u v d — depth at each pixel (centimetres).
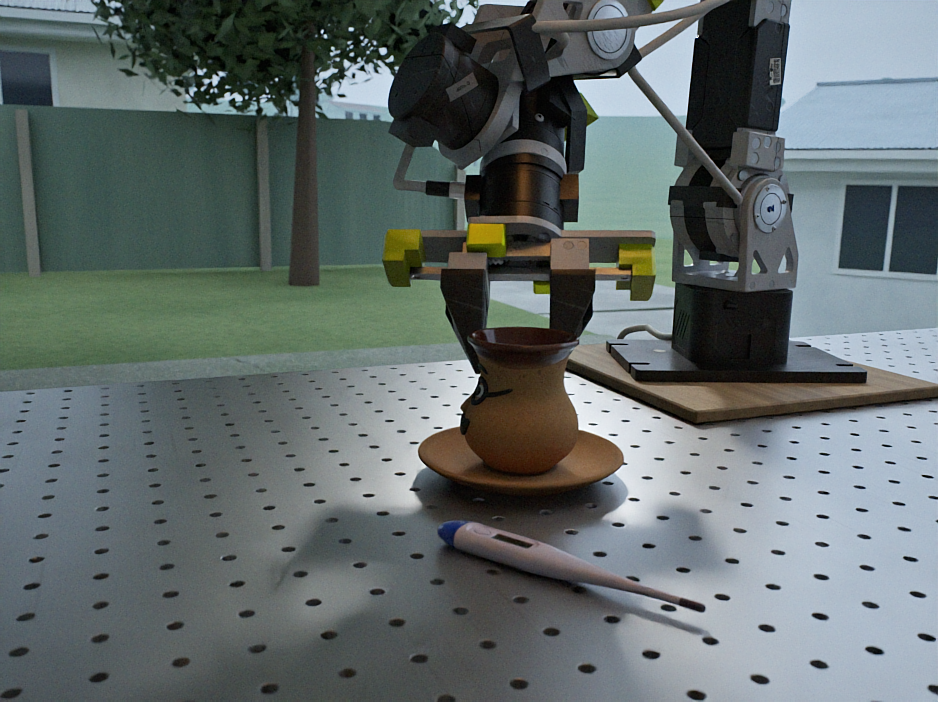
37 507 42.0
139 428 55.1
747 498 44.7
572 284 49.7
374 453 51.0
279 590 34.0
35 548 37.4
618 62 56.0
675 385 64.9
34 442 52.0
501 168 54.2
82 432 54.1
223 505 42.6
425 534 39.6
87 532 39.2
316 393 64.7
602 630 31.4
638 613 32.7
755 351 68.3
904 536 40.2
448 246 54.1
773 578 35.7
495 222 51.8
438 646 30.1
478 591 34.2
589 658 29.6
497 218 51.9
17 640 30.1
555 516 41.9
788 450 52.8
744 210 65.3
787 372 66.2
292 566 36.1
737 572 36.2
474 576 35.5
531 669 28.8
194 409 59.8
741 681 28.3
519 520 41.4
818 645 30.6
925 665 29.5
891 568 36.9
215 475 46.8
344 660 29.2
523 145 54.3
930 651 30.4
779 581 35.5
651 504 43.7
